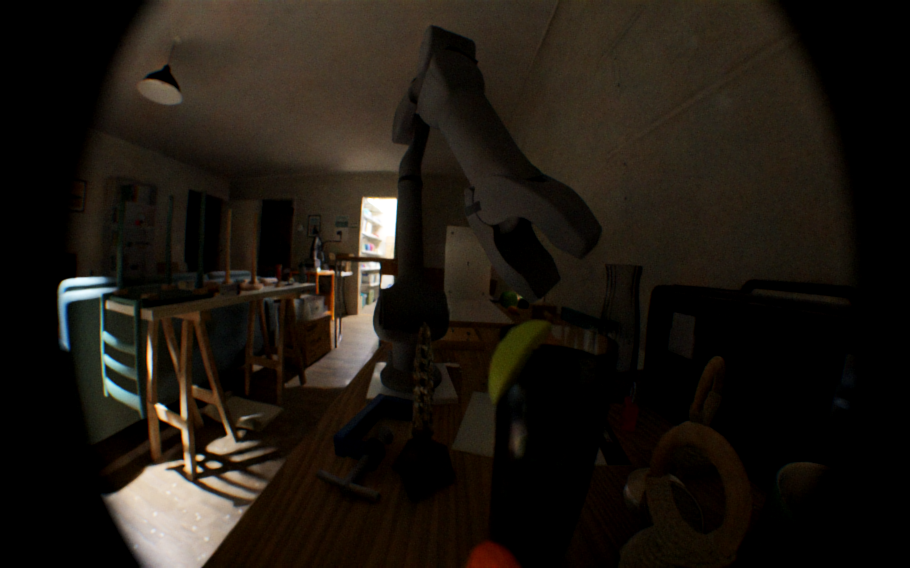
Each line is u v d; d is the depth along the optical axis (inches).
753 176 12.52
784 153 9.63
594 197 38.66
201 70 54.81
